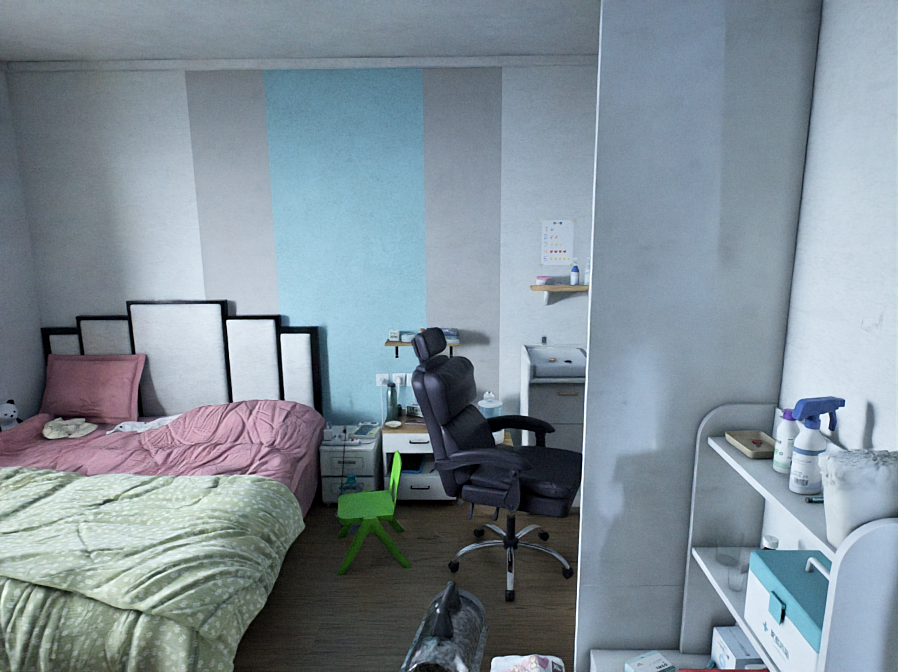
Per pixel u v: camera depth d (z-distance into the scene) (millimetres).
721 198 1445
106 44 3274
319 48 3387
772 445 1465
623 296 1498
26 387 3861
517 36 3179
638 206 1453
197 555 2140
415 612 2812
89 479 2737
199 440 3419
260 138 3741
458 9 2740
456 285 3907
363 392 4068
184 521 2352
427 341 3024
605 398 1553
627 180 1441
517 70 3633
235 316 3915
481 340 3980
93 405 3812
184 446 3266
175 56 3540
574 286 3730
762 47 1375
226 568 2129
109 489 2644
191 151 3764
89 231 3878
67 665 1967
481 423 3239
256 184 3799
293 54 3514
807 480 1221
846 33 1273
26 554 2125
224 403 4020
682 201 1448
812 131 1398
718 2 1357
